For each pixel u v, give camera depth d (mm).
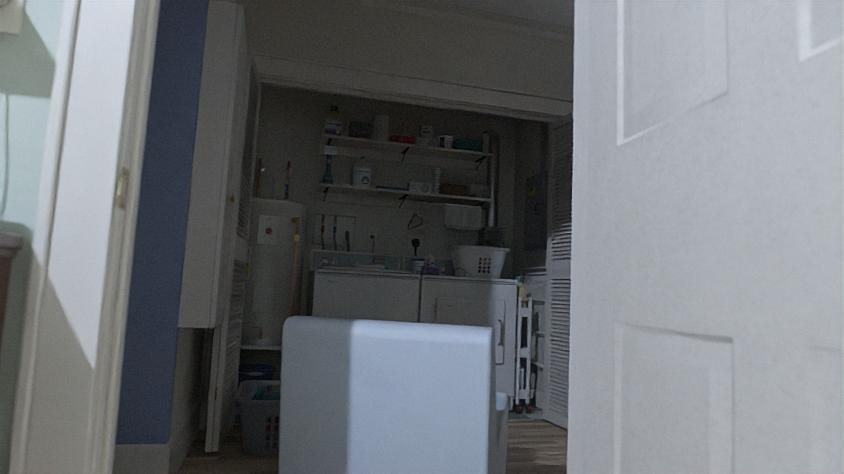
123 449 1998
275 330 3504
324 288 3413
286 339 1724
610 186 1017
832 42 585
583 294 1145
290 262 3604
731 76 726
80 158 856
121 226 901
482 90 3549
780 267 629
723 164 731
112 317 887
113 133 872
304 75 3253
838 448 547
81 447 820
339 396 1676
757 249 664
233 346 2863
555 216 3616
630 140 960
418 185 4203
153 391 2050
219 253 2175
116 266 889
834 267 561
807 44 616
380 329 1663
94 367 835
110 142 870
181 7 2206
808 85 606
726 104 732
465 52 3563
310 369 1702
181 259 2119
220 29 2256
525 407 3733
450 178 4542
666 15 880
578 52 1257
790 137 626
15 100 854
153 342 2066
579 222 1201
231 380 2870
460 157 4474
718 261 729
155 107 2145
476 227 4270
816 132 593
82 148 858
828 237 571
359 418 1659
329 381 1685
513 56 3652
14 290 830
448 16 3538
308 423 1698
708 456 723
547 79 3704
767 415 632
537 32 3699
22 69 861
